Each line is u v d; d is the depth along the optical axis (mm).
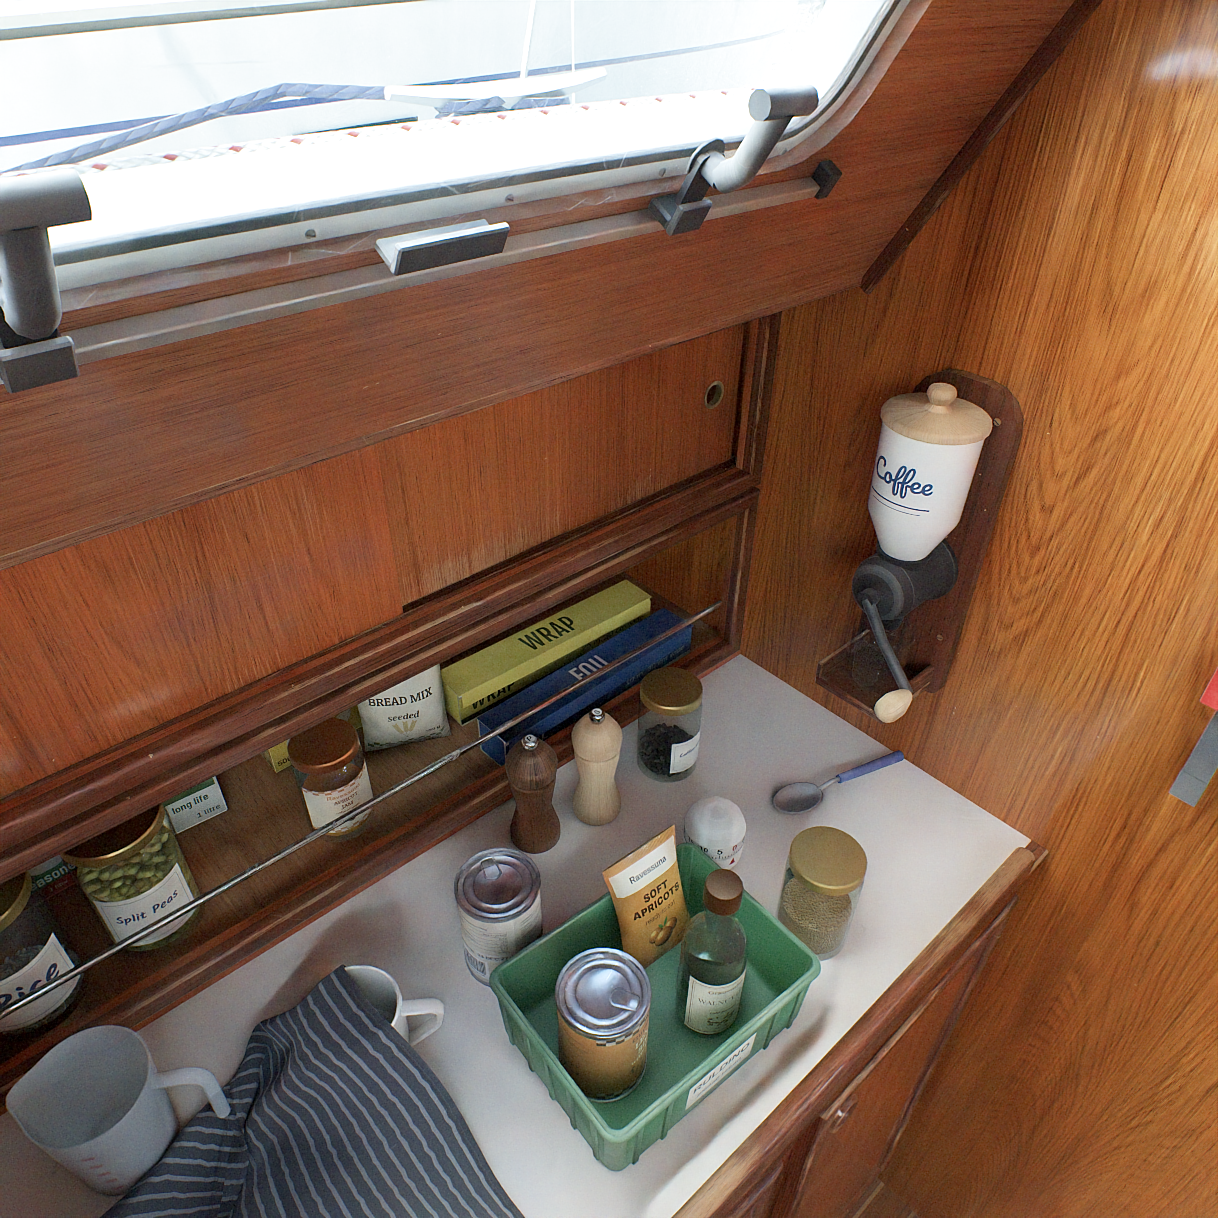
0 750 598
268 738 713
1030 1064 1103
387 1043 696
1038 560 829
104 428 415
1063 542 803
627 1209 673
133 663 636
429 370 540
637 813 990
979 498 835
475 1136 715
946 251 778
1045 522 809
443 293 484
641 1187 686
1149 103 620
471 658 1102
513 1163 699
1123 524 755
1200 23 580
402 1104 688
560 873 924
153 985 766
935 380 821
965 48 592
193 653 666
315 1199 638
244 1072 731
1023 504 819
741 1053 732
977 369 800
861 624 1011
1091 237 685
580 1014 687
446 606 798
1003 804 975
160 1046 770
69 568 575
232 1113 718
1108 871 904
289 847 826
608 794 956
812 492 1007
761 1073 758
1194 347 661
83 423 404
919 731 1027
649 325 666
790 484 1027
